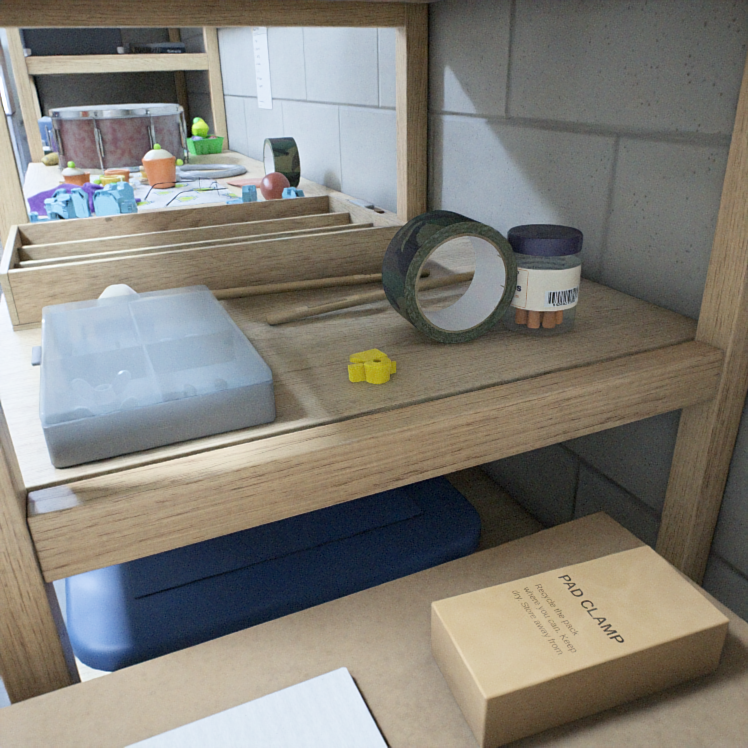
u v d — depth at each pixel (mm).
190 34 2613
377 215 856
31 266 722
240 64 2022
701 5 588
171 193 1483
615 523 510
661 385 569
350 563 591
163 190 1525
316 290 767
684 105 625
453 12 942
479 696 331
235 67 2082
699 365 580
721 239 569
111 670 511
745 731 346
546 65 788
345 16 953
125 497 402
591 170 753
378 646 405
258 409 469
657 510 759
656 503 758
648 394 566
